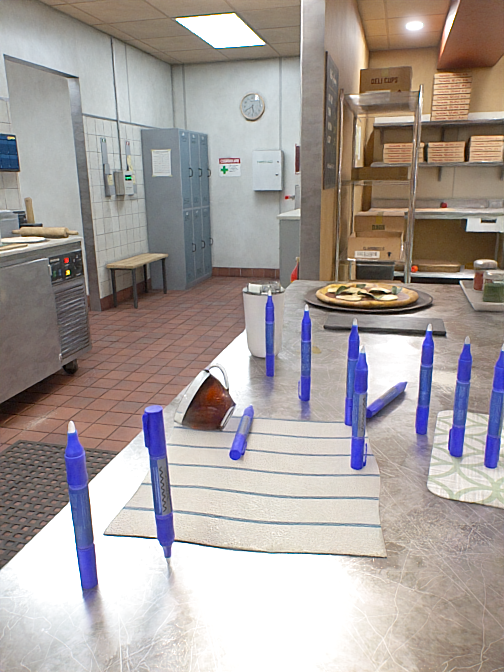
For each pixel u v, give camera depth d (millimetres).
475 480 642
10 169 3907
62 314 3352
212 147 6852
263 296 1043
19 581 493
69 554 528
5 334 2827
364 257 3783
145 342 4390
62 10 4500
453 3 4158
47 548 537
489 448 661
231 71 6544
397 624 440
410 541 539
